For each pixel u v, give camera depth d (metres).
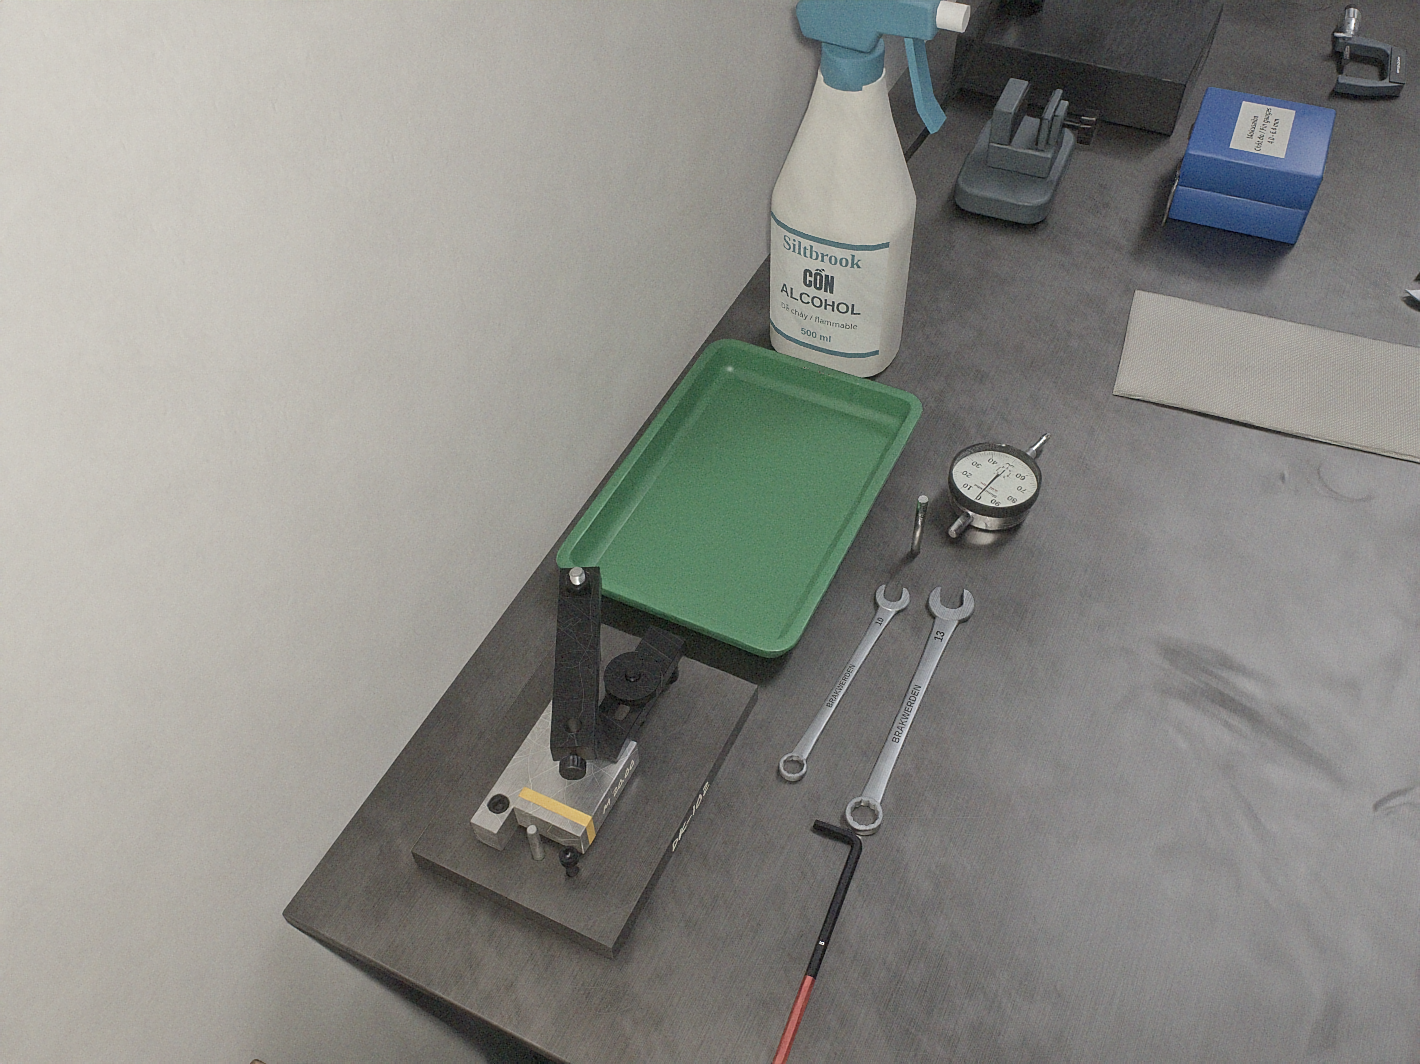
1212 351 0.905
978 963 0.625
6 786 0.455
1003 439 0.857
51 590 0.445
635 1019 0.612
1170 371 0.891
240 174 0.461
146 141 0.418
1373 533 0.795
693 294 0.890
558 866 0.647
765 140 0.918
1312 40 1.182
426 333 0.604
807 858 0.664
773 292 0.882
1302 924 0.633
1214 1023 0.603
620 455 0.858
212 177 0.450
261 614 0.559
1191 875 0.652
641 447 0.827
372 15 0.498
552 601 0.778
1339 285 0.952
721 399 0.885
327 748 0.645
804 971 0.625
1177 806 0.677
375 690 0.670
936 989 0.617
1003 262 0.981
